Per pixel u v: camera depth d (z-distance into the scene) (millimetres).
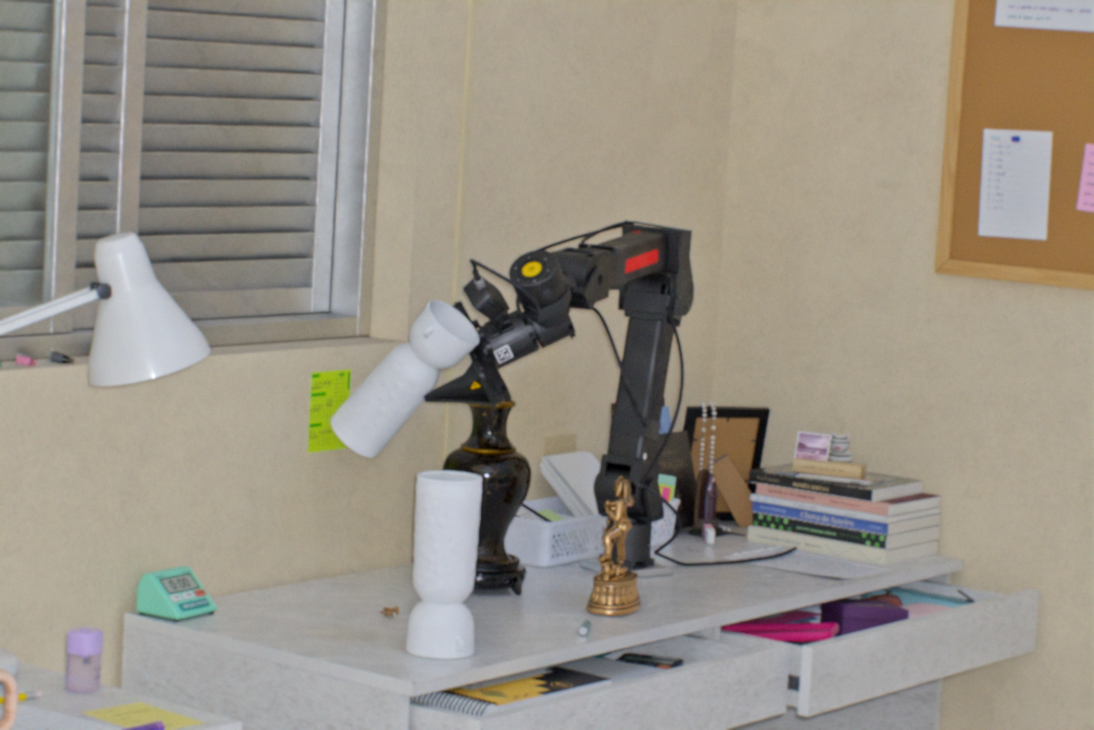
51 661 3148
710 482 3967
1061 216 3783
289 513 3441
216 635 3127
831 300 4030
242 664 3105
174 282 3406
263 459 3392
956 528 3923
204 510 3319
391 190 3586
